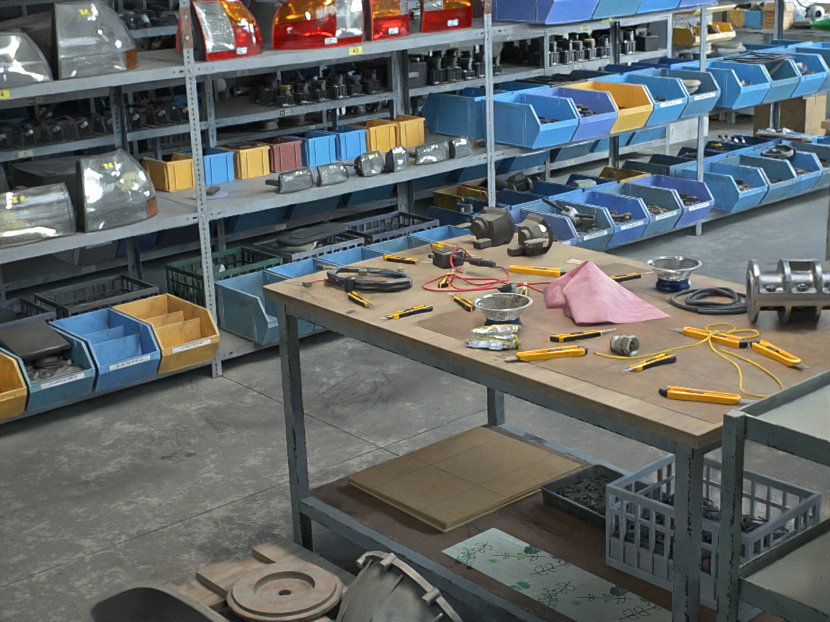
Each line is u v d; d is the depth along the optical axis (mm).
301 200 5266
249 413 4792
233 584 3253
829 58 7420
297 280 3535
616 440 4422
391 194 7703
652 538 3081
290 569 3291
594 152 8670
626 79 6724
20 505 4122
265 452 4444
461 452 3852
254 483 4209
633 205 6549
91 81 4579
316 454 4411
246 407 4850
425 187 7763
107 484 4247
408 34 5605
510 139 6025
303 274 5677
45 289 6487
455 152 5754
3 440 4639
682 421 2494
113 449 4522
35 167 5053
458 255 3592
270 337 5200
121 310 5060
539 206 6526
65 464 4415
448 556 3298
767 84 6830
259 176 5608
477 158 5841
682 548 2551
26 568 3722
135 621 3105
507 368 2812
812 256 6503
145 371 4861
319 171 5322
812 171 7453
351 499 3635
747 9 9863
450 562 3268
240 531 3890
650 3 6181
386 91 7473
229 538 3849
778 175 7324
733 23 9932
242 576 3266
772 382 2666
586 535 3376
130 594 3092
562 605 3046
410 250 3787
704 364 2783
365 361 5283
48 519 4018
